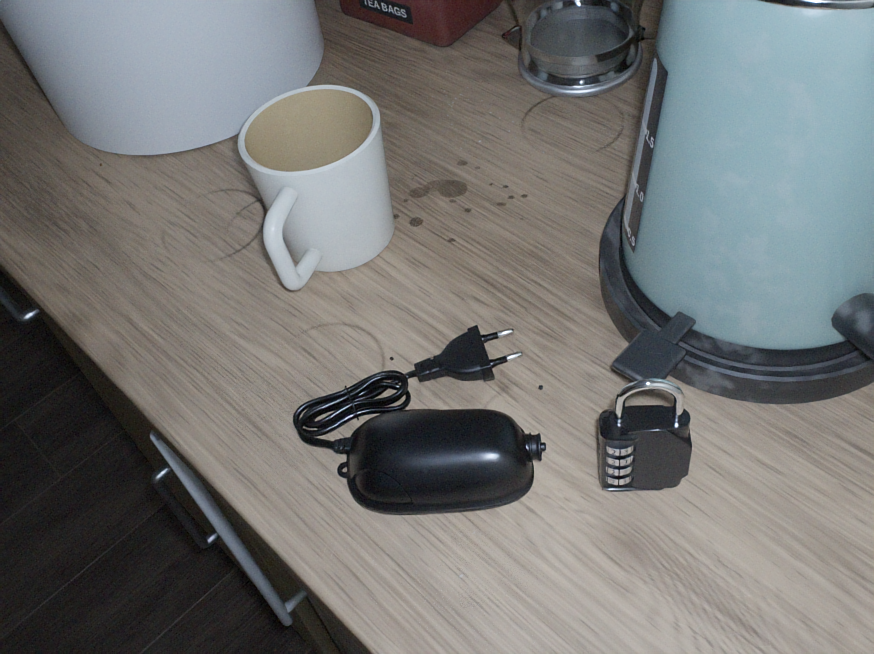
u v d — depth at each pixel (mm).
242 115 657
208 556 1415
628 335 482
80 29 580
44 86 654
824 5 315
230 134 662
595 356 486
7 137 707
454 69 688
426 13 691
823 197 369
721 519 413
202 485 657
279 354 517
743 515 413
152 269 580
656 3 712
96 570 1425
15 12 589
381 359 504
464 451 415
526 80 654
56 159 677
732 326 431
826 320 418
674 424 387
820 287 403
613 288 487
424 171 610
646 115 417
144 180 645
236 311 545
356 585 415
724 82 354
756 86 346
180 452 484
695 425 449
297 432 478
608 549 411
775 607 383
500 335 492
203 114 641
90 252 600
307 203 503
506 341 501
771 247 392
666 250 433
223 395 502
